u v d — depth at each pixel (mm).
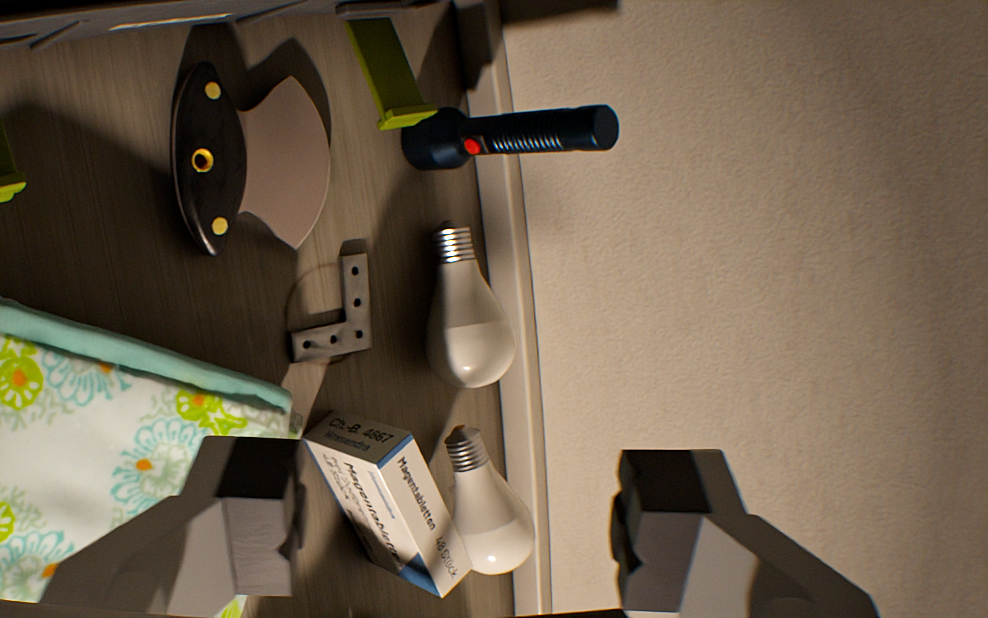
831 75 383
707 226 477
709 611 111
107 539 115
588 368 590
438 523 541
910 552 415
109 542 114
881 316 400
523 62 555
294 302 550
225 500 122
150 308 504
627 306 546
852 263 406
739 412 494
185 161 476
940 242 361
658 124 484
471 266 574
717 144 454
